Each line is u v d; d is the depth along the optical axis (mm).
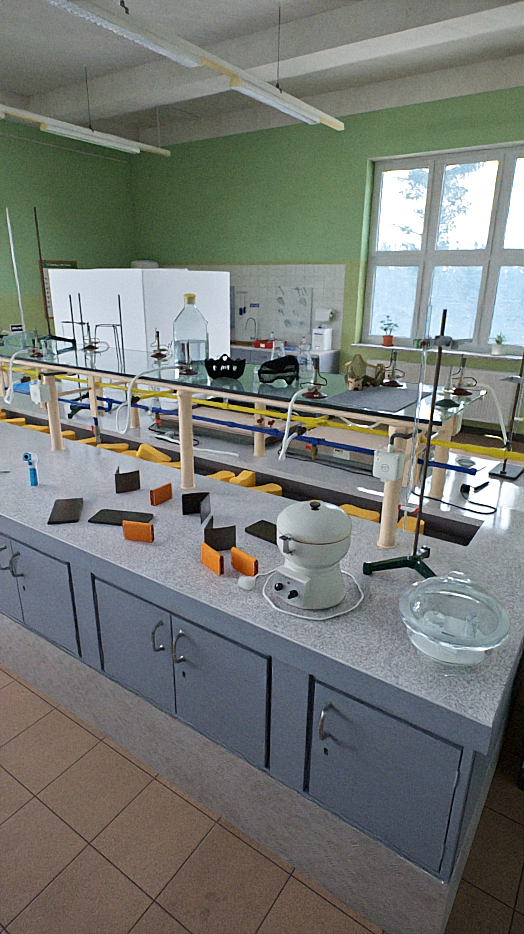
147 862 1710
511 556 1828
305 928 1541
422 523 2171
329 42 4487
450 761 1245
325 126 6490
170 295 4431
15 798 1914
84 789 1951
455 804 1271
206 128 7417
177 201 8033
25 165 6999
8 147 6776
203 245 7986
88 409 3778
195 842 1772
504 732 2060
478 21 3992
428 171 6163
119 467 2638
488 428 6381
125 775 2007
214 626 1556
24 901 1599
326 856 1594
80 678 2164
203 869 1691
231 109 7054
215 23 4672
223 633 1542
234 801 1787
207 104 6861
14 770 2022
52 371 2745
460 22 4011
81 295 4614
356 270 6764
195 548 1858
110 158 7999
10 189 6903
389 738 1330
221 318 5025
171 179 7985
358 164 6393
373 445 2785
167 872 1682
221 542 1830
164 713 1881
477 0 3843
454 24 4044
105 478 2492
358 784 1436
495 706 1183
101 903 1597
